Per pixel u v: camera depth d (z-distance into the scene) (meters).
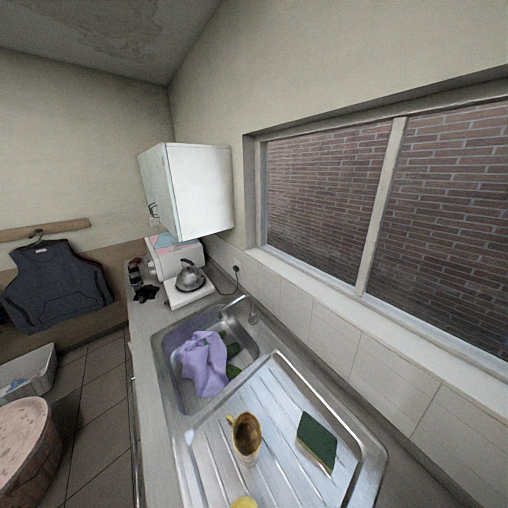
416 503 0.384
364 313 0.513
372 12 0.331
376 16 0.327
